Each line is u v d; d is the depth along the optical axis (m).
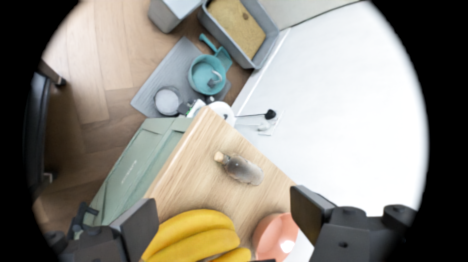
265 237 0.397
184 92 1.008
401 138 0.411
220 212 0.309
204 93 0.981
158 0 0.687
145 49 0.873
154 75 0.911
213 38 1.068
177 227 0.248
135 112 0.890
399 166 0.385
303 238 0.467
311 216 0.079
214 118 0.295
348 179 0.466
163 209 0.266
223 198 0.325
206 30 1.036
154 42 0.891
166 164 0.273
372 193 0.404
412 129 0.396
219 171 0.313
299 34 1.118
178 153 0.269
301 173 0.584
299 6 1.075
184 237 0.253
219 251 0.247
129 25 0.813
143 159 0.450
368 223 0.060
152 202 0.102
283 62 1.064
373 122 0.493
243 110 1.088
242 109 1.104
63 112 0.716
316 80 0.771
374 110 0.508
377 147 0.450
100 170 0.831
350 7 0.872
